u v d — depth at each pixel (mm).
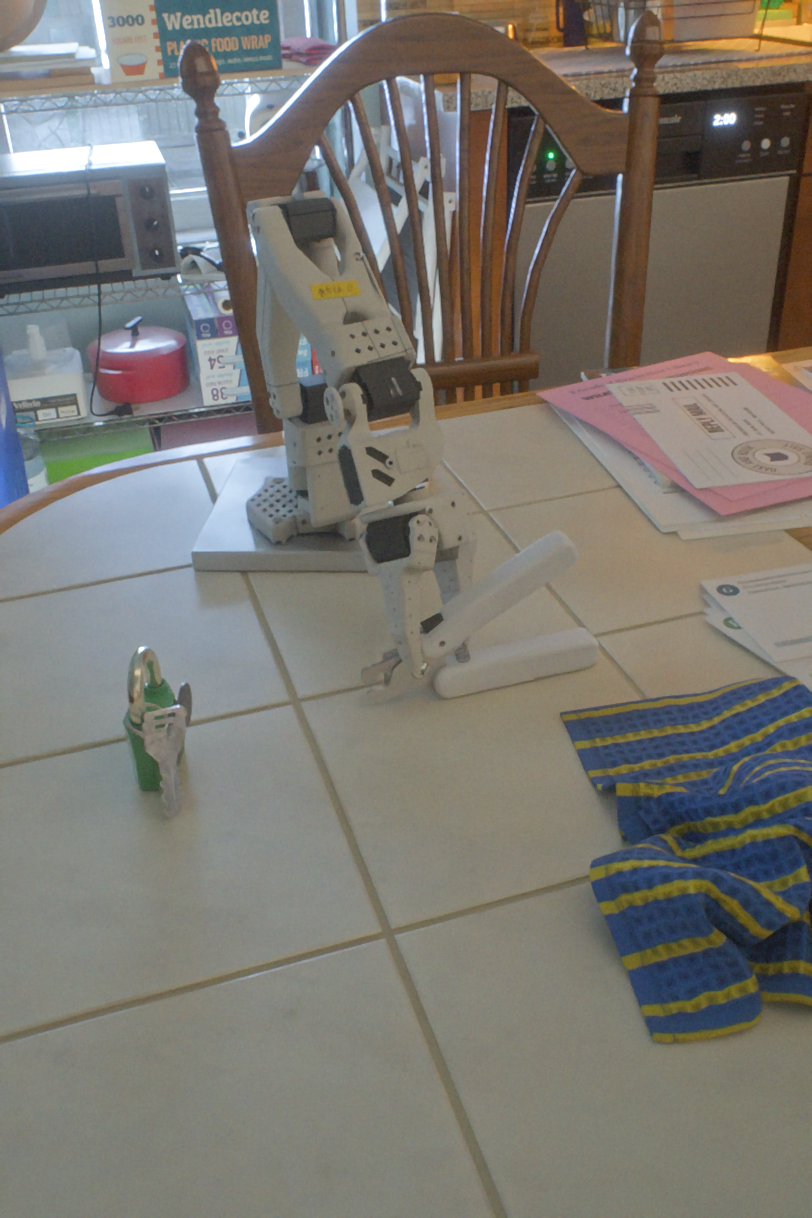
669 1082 462
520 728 666
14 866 586
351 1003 503
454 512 674
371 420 677
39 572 855
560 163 2050
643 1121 448
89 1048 489
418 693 701
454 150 2054
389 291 2419
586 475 959
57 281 2445
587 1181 428
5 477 1938
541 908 546
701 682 698
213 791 630
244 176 1126
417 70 1136
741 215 2200
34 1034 498
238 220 1132
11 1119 461
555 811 604
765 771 559
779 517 875
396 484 663
